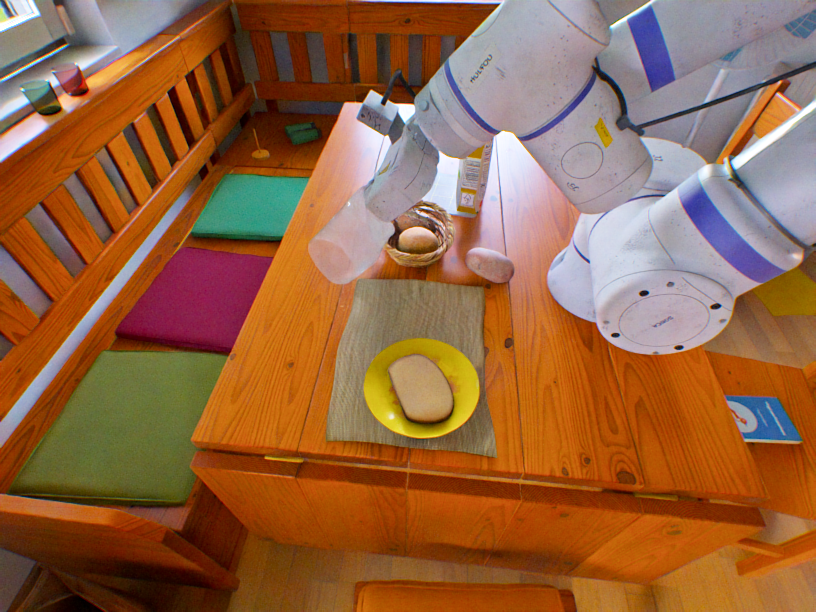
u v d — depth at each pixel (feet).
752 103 6.057
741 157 1.628
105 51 4.164
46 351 3.374
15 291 3.446
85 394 3.344
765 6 1.497
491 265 2.806
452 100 1.514
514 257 3.106
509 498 2.082
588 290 2.604
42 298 3.688
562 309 2.766
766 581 3.832
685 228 1.687
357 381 2.406
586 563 2.749
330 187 3.738
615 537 2.316
